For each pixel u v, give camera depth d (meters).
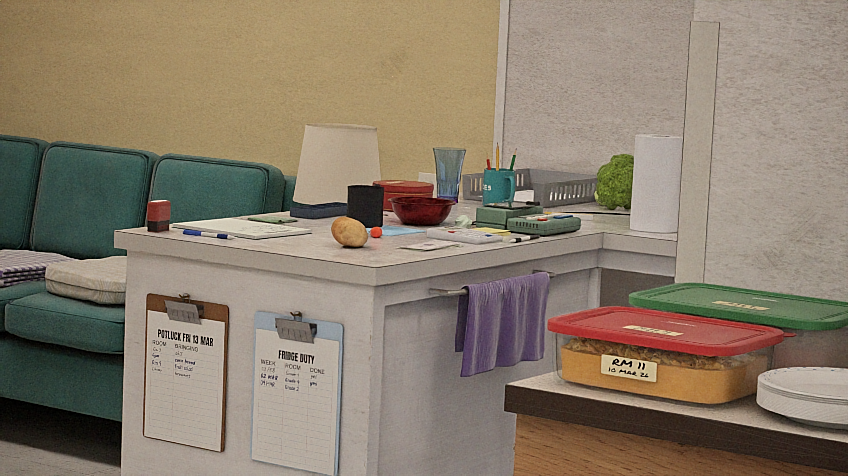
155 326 4.428
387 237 4.548
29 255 6.130
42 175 6.427
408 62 5.924
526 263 4.597
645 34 5.486
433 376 4.367
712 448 2.215
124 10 6.521
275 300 4.247
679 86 5.441
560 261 4.724
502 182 5.222
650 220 4.864
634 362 2.295
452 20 5.828
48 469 5.543
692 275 2.707
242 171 5.990
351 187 4.725
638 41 5.500
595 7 5.565
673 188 4.862
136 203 6.209
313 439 4.208
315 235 4.526
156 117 6.481
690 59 2.684
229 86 6.304
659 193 4.854
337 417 4.170
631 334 2.290
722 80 2.663
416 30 5.899
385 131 5.988
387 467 4.257
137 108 6.523
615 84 5.549
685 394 2.274
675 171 4.858
